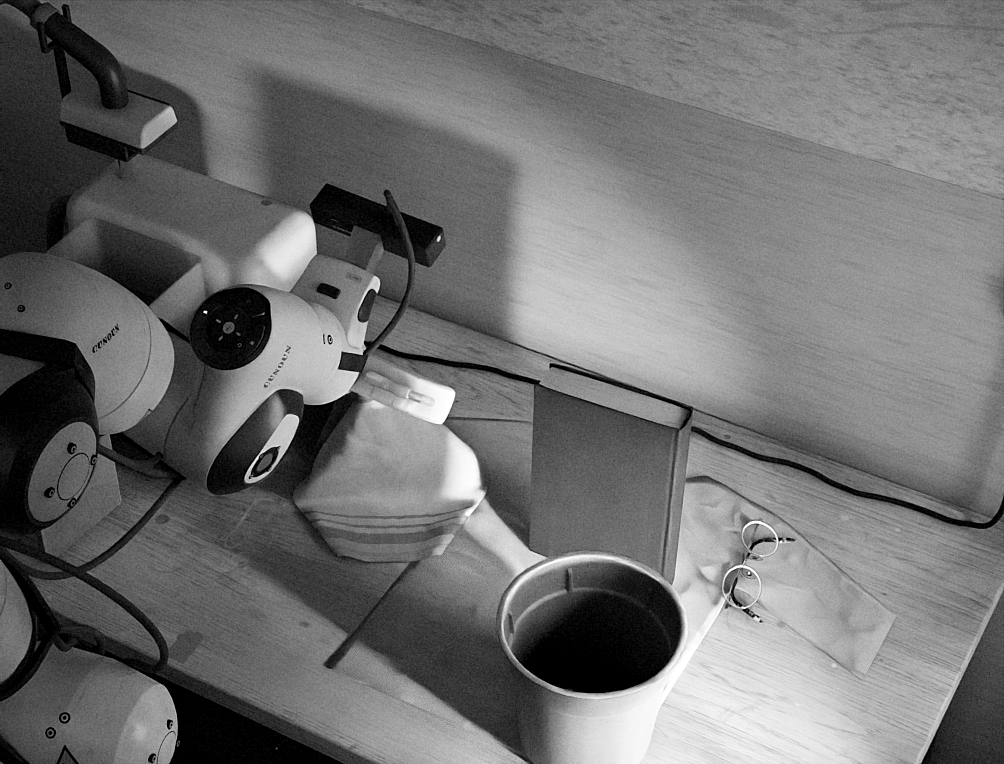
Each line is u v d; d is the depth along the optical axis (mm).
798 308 1866
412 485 1880
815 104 1711
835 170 1743
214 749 2423
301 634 1770
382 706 1705
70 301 1203
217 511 1894
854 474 1944
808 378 1915
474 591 1811
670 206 1869
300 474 1936
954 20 1589
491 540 1864
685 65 1757
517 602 1612
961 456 1875
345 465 1827
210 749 2423
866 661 1748
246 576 1826
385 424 1800
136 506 1898
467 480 1896
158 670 1333
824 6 1644
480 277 2068
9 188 2407
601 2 1762
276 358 1474
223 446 1493
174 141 2189
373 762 1661
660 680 1547
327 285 1602
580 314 2025
